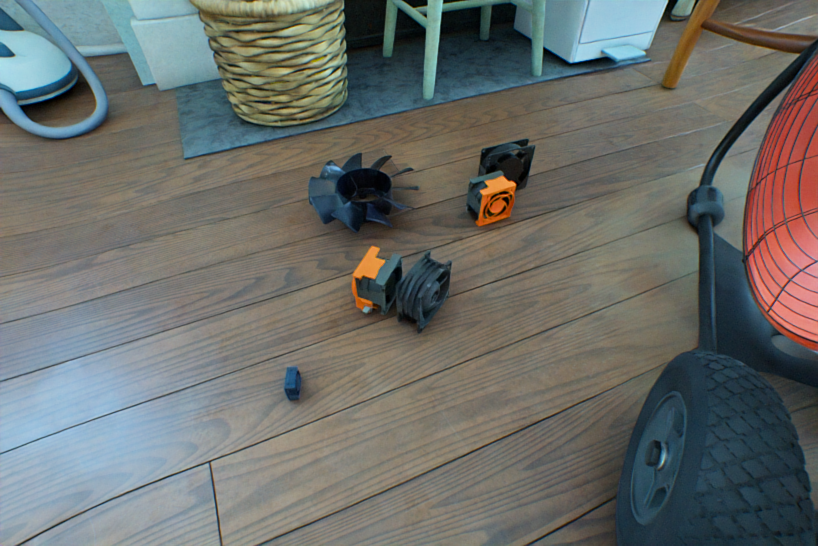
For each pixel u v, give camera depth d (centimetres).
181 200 82.6
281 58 87.5
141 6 101.4
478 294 66.6
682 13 142.2
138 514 46.6
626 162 89.7
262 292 67.3
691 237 74.6
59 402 55.4
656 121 100.8
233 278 69.3
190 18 105.1
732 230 75.8
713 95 109.5
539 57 111.9
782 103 63.1
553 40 121.1
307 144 95.3
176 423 53.4
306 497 47.7
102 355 59.9
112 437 52.2
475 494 47.8
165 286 68.3
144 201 82.6
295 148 94.2
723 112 103.6
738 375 34.5
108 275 69.9
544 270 69.8
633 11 114.1
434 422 53.3
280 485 48.6
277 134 97.1
